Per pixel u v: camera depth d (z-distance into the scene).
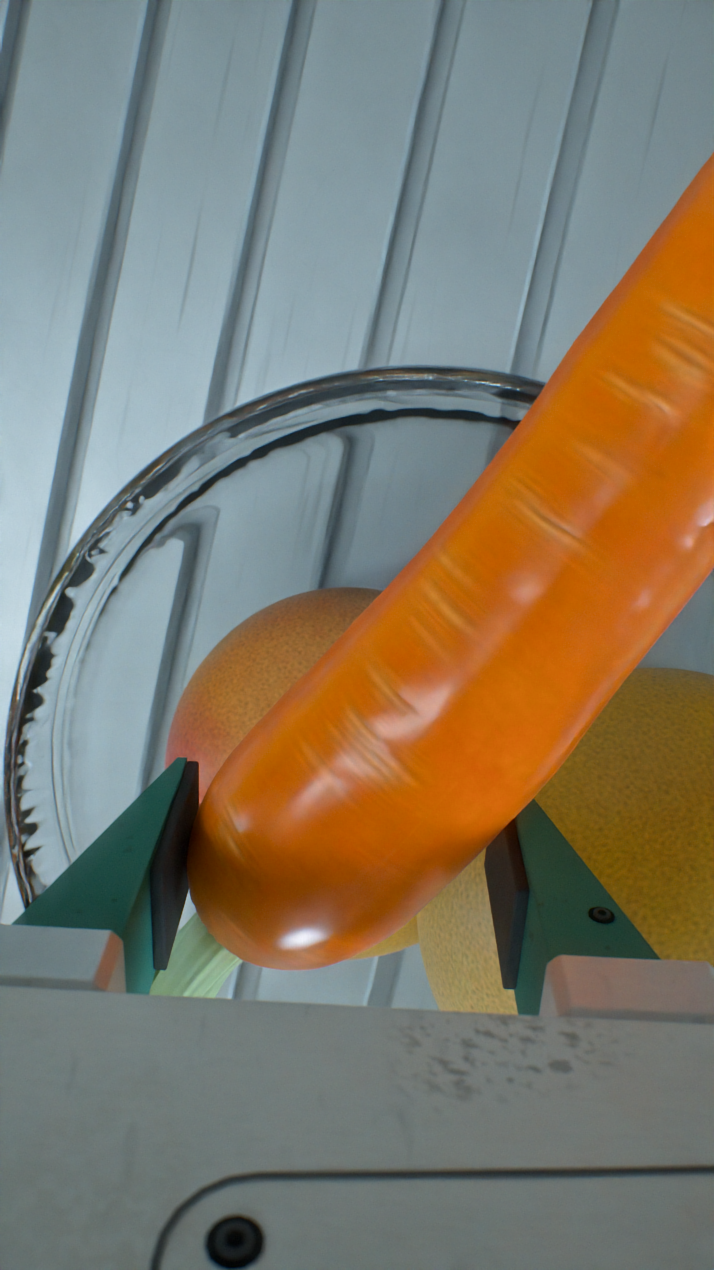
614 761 0.215
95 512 0.389
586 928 0.138
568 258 0.364
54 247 0.382
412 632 0.143
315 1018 0.108
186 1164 0.091
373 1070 0.102
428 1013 0.110
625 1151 0.094
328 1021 0.108
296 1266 0.083
